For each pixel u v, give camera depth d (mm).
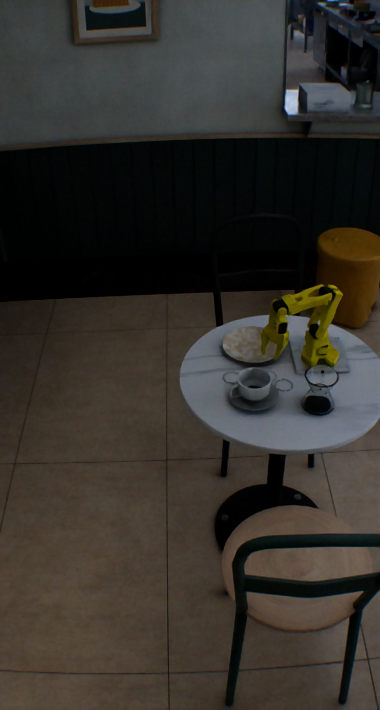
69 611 1971
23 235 3542
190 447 2564
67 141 3211
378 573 1315
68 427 2665
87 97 3080
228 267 3696
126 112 3142
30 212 3455
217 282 2315
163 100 3111
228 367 1820
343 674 1625
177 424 2671
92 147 3239
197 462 2498
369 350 1870
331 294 1643
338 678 1765
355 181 3412
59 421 2694
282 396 1717
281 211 3518
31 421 2695
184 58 2978
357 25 5787
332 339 1893
